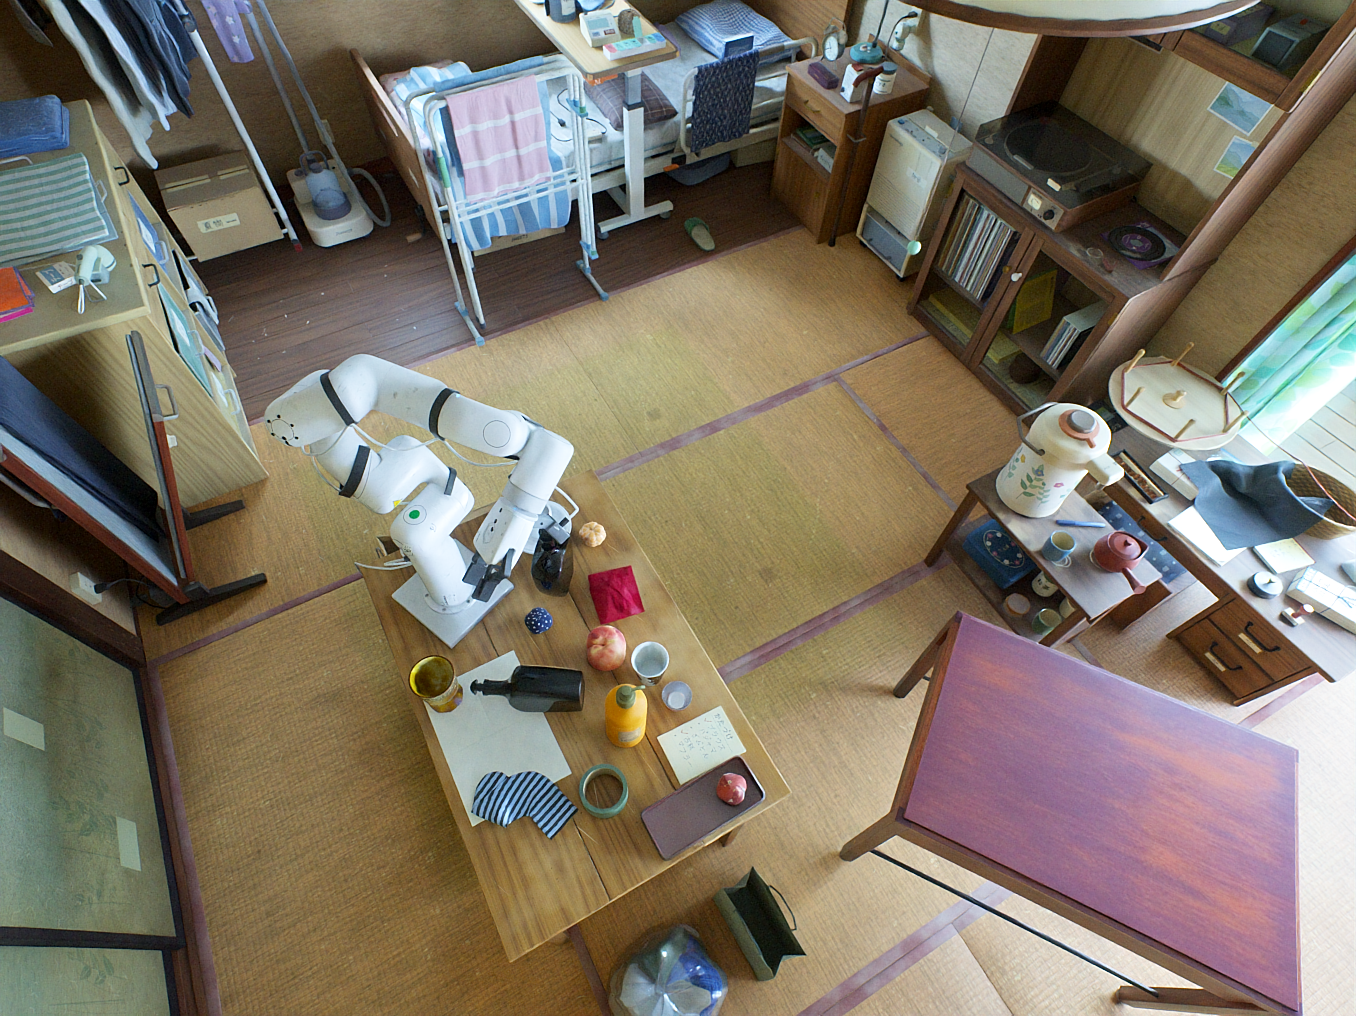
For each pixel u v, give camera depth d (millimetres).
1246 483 2259
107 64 2618
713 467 2733
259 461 2645
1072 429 1855
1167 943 1437
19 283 2017
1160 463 2273
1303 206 2114
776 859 2027
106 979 1649
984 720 1663
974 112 2916
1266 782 1600
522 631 1624
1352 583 2106
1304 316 2234
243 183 3068
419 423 1231
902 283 3286
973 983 1878
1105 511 2604
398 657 1588
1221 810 1568
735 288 3257
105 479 2074
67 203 2228
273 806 2087
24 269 2078
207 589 2375
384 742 2185
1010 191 2434
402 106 3097
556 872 1368
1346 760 2192
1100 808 1566
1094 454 1843
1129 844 1529
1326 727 2242
